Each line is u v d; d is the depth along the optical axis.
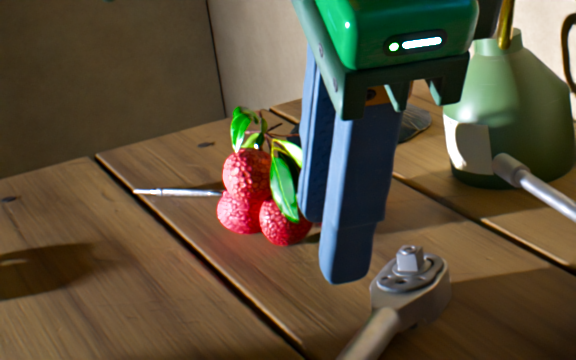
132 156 1.000
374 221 0.415
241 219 0.787
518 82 0.820
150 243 0.810
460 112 0.825
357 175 0.396
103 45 1.647
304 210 0.454
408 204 0.820
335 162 0.398
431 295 0.644
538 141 0.816
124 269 0.773
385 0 0.333
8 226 0.876
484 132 0.816
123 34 1.658
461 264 0.717
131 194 0.923
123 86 1.668
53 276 0.776
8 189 0.957
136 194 0.913
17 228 0.869
